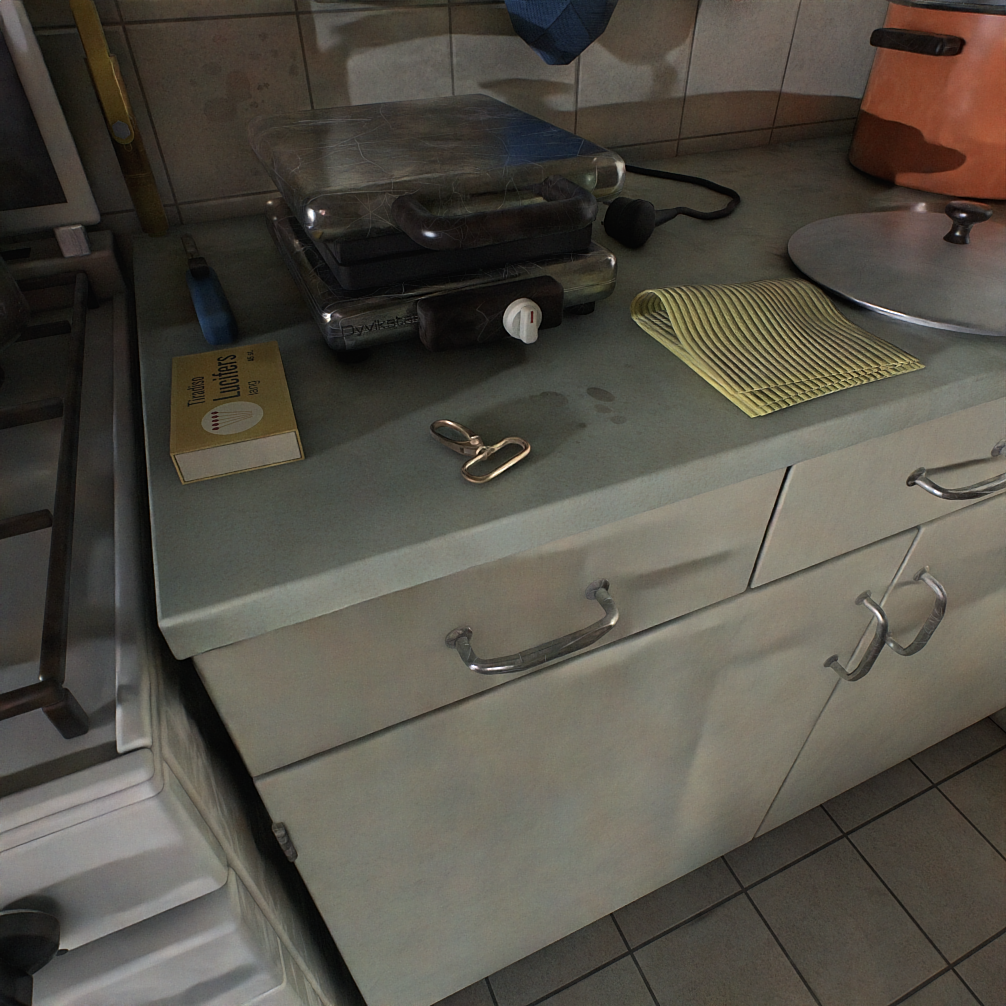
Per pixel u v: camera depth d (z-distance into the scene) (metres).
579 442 0.396
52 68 0.577
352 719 0.419
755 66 0.838
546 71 0.743
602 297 0.505
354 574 0.325
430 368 0.462
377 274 0.436
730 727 0.686
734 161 0.850
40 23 0.557
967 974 0.934
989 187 0.713
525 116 0.530
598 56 0.755
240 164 0.678
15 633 0.333
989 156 0.696
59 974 0.326
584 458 0.384
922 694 0.899
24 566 0.368
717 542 0.467
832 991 0.922
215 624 0.309
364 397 0.435
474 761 0.514
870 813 1.106
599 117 0.798
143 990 0.343
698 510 0.435
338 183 0.399
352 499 0.359
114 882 0.305
